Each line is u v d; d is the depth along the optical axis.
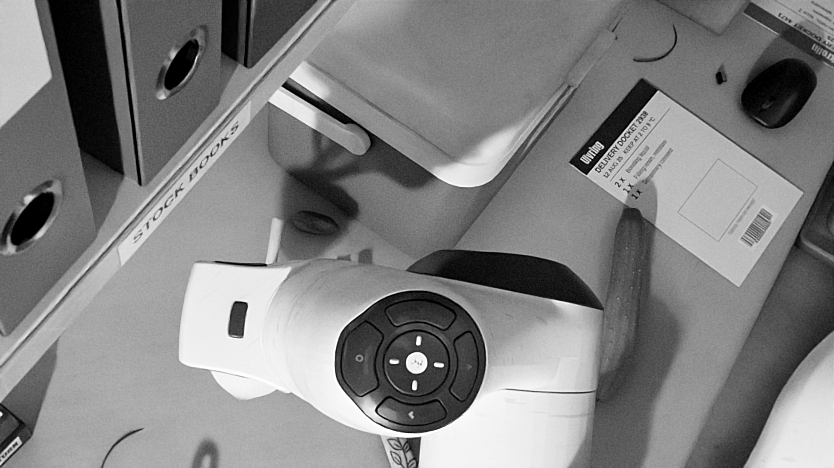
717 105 1.131
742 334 1.012
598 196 1.052
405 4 0.800
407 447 0.890
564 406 0.551
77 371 0.882
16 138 0.289
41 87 0.285
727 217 1.065
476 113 0.768
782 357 2.022
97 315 0.907
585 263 1.014
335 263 0.601
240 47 0.420
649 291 1.013
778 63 1.133
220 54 0.390
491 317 0.515
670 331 0.997
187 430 0.876
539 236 1.019
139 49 0.325
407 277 0.511
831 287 2.114
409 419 0.489
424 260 0.576
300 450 0.885
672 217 1.054
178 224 0.958
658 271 1.024
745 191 1.084
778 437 0.423
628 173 1.069
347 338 0.489
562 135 1.077
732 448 1.919
